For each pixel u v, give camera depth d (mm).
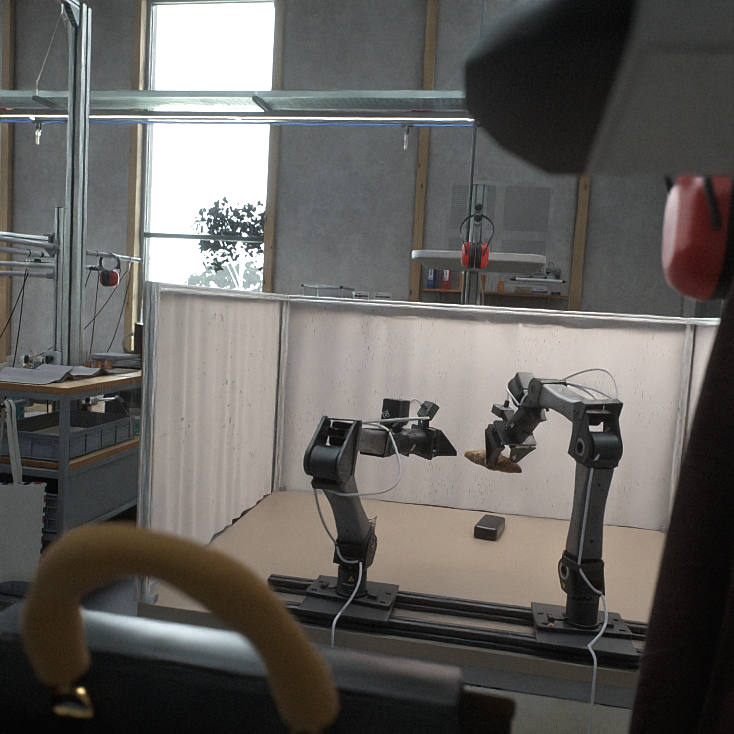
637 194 7415
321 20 7918
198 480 1782
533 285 7687
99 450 3160
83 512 3016
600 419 1387
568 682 1337
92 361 3703
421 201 7759
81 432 3010
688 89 231
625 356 2204
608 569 1841
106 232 8613
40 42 8595
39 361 3733
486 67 245
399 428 1612
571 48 217
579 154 289
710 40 207
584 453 1344
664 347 2182
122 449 3279
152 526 1556
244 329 2028
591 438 1347
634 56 218
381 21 7792
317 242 8115
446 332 2303
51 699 345
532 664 1336
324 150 8020
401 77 7795
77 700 350
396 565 1779
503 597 1617
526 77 241
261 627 273
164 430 1565
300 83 8017
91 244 8663
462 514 2268
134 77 8295
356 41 7860
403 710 325
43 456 2904
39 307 8864
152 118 5982
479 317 2276
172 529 1651
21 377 2976
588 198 7423
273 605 274
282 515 2143
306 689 288
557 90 243
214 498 1905
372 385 2357
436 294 7897
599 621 1412
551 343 2241
